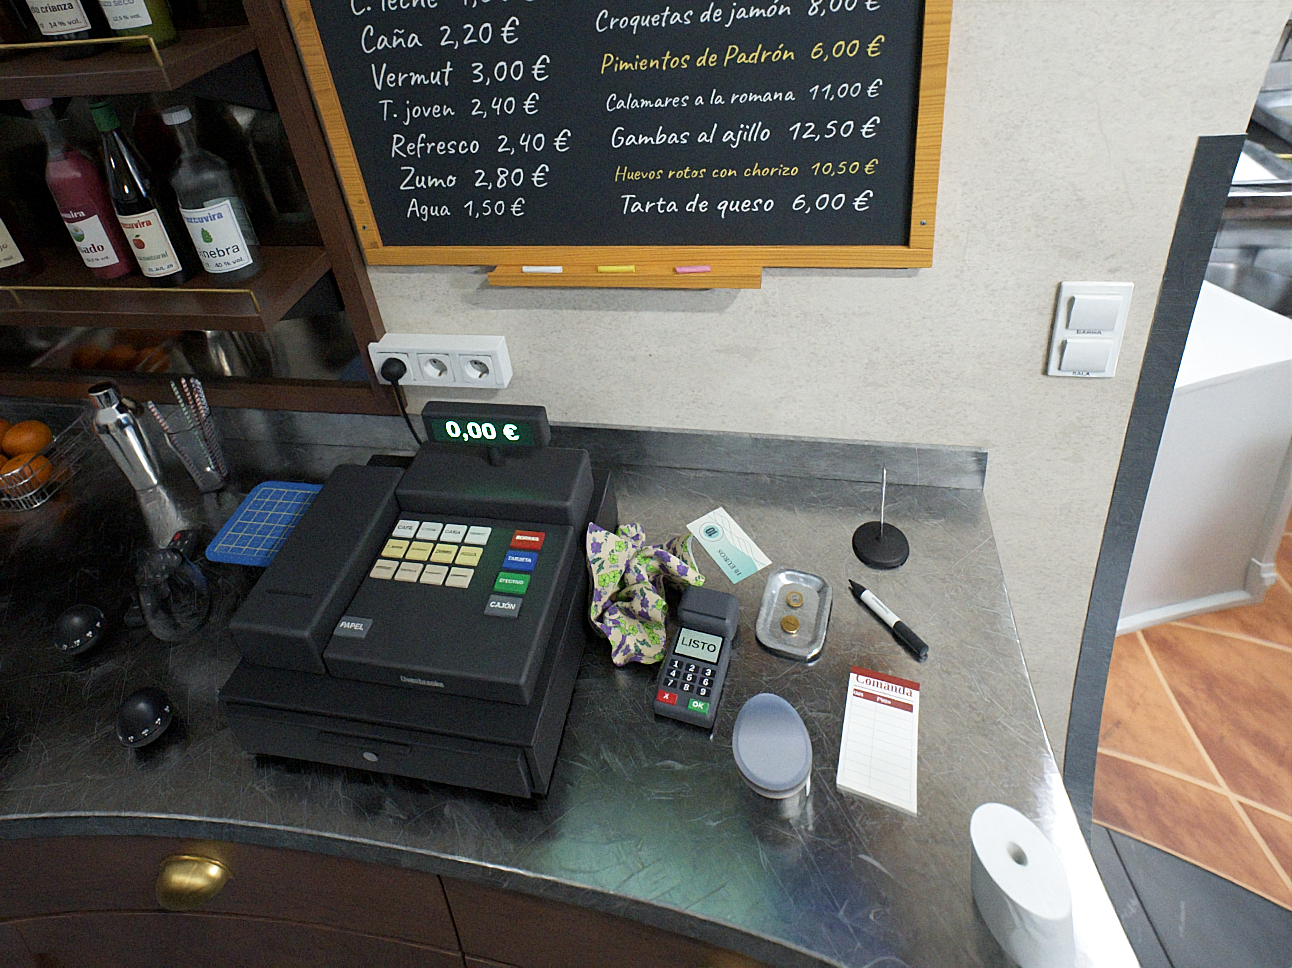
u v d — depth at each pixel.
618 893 0.865
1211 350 1.707
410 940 1.081
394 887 1.021
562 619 1.036
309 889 1.070
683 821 0.911
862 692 1.002
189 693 1.130
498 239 1.228
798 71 1.003
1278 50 2.368
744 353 1.251
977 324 1.139
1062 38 0.934
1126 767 1.765
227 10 1.141
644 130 1.086
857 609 1.110
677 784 0.944
